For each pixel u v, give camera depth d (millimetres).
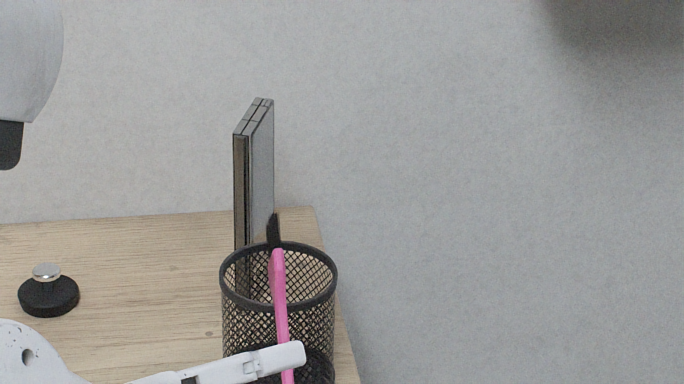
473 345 1437
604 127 1337
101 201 1298
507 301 1417
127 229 1285
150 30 1225
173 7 1218
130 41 1228
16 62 250
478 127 1318
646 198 1383
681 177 1377
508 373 1461
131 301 1195
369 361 1428
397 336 1418
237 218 1143
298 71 1264
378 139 1309
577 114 1327
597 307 1437
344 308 1393
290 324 1034
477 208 1360
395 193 1339
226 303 1088
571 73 1305
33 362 625
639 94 1326
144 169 1288
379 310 1400
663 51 1308
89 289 1207
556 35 1284
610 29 1289
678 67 1318
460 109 1306
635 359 1476
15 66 251
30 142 1259
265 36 1244
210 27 1232
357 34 1255
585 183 1364
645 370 1485
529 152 1339
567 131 1334
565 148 1342
